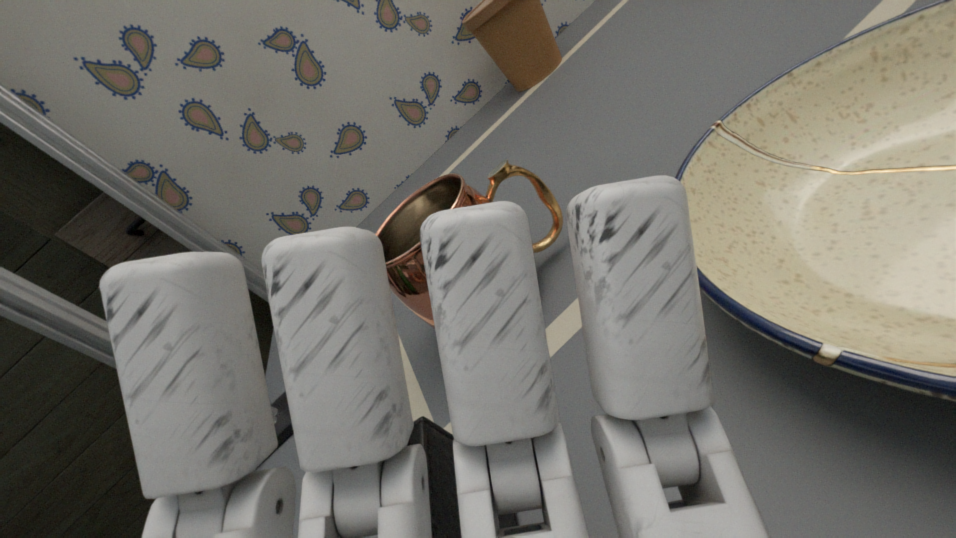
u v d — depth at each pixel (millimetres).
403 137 685
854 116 196
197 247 599
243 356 51
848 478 128
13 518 966
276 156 621
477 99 710
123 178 539
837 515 124
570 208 51
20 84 487
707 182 205
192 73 546
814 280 165
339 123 638
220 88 564
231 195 617
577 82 508
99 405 943
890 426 130
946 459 118
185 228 584
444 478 154
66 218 625
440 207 298
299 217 667
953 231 148
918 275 146
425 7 626
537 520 179
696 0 449
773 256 180
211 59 548
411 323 364
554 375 227
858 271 159
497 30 555
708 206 199
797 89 205
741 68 311
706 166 208
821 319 146
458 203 224
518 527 52
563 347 236
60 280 824
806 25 296
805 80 204
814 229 181
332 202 678
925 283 143
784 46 296
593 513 167
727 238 189
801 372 155
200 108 563
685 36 407
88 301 856
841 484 128
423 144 702
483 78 700
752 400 159
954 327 129
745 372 167
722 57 338
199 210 608
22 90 490
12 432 896
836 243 171
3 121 473
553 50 590
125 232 621
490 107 684
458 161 595
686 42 397
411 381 305
